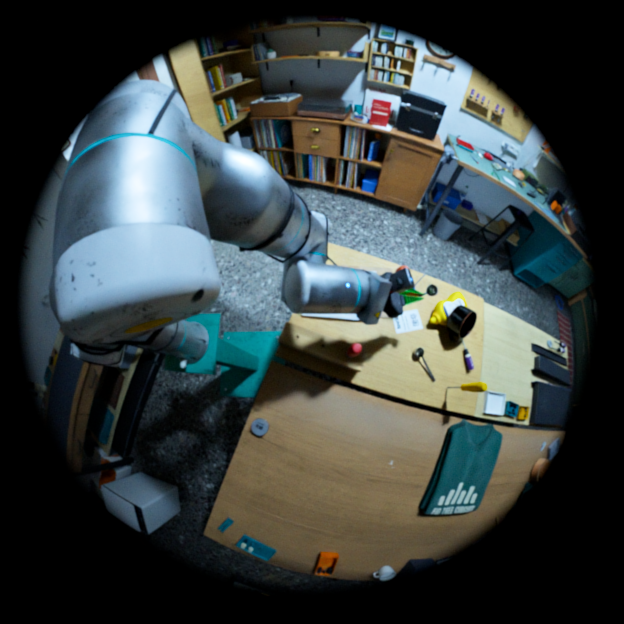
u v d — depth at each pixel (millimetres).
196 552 724
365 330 681
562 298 1456
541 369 536
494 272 1618
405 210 1875
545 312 1407
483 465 411
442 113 889
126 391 1111
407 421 538
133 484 790
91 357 217
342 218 1887
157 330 132
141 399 1197
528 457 392
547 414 446
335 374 628
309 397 585
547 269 1176
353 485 469
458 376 596
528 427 991
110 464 793
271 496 460
